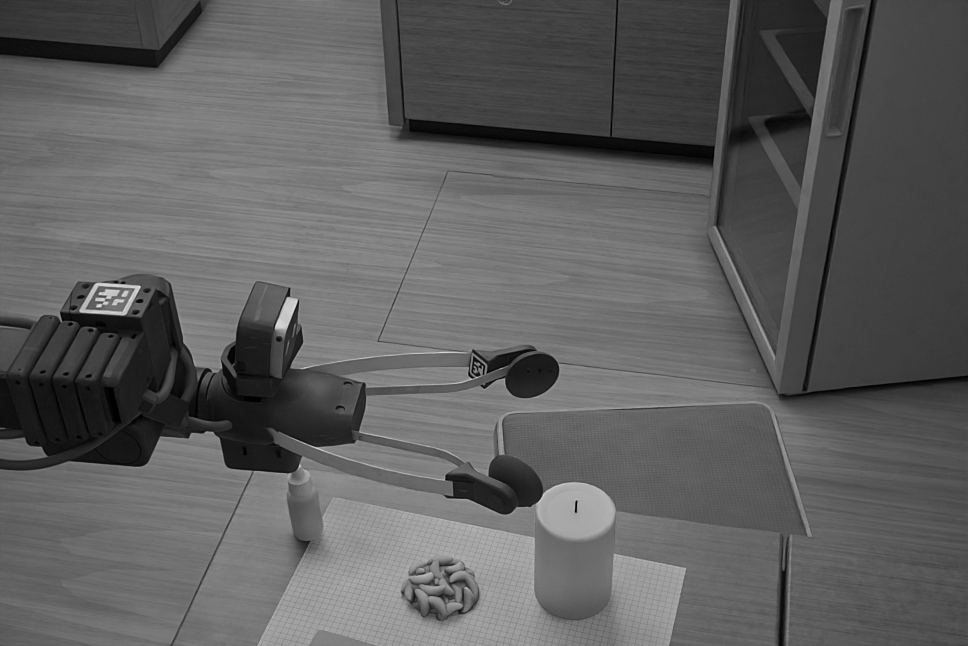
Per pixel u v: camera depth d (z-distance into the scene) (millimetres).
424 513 1115
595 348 2390
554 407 2273
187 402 895
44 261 2624
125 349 818
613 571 1063
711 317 2452
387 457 2188
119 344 822
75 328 823
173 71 3208
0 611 1958
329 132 2979
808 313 2157
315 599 1047
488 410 2271
